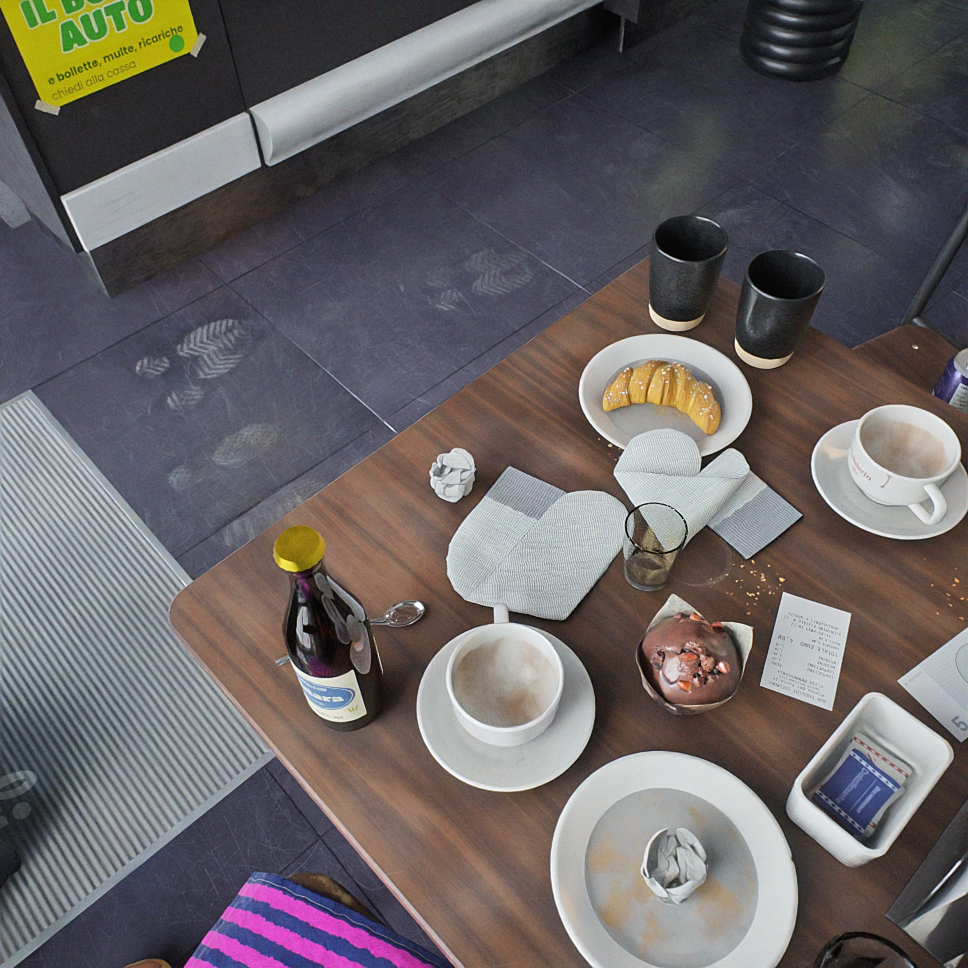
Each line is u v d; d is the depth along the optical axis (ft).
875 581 2.627
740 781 2.227
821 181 7.840
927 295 4.633
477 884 2.159
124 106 5.987
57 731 5.016
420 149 8.281
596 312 3.337
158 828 4.686
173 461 6.147
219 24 6.104
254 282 7.234
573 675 2.419
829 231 7.433
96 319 7.017
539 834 2.224
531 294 7.065
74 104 5.761
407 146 8.315
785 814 2.239
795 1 8.212
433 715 2.365
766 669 2.469
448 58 7.372
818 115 8.445
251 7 6.202
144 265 7.178
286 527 2.793
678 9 9.432
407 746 2.366
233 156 6.713
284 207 7.788
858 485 2.720
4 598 5.537
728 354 3.191
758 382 3.107
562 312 6.935
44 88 5.579
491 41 7.604
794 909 2.050
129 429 6.330
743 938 2.051
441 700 2.399
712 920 2.081
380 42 7.089
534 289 7.099
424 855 2.201
